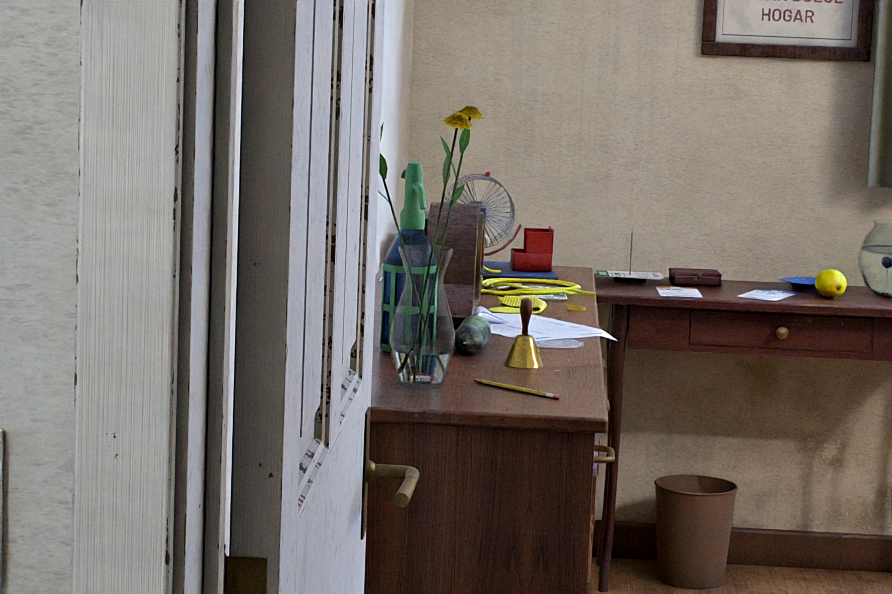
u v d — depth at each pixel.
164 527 1.554
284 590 1.777
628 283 5.818
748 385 6.035
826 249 5.970
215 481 1.648
